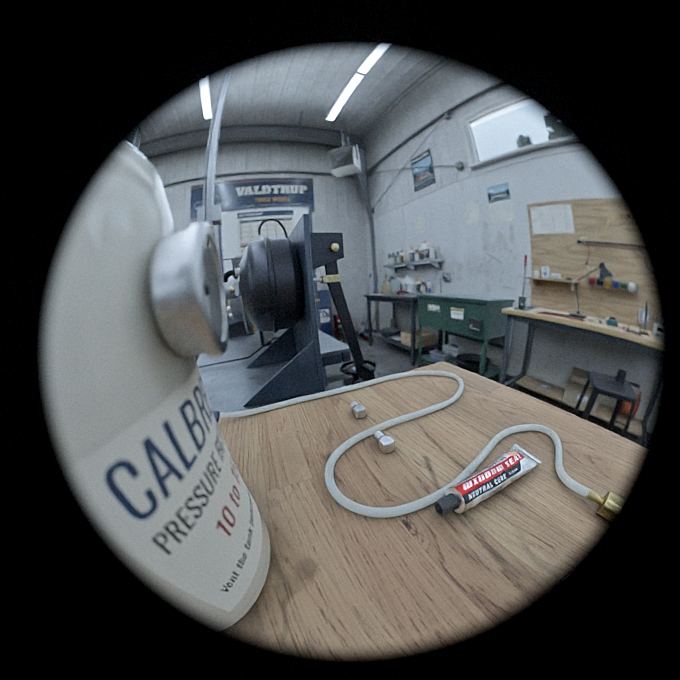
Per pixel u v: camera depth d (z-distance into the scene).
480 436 0.206
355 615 0.063
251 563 0.074
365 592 0.078
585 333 0.892
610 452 0.113
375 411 0.282
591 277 0.990
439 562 0.091
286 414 0.286
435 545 0.104
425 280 3.031
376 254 4.065
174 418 0.057
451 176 2.024
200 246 0.051
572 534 0.067
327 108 2.288
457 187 2.018
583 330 0.903
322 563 0.099
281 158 3.083
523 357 1.853
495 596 0.055
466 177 1.843
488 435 0.204
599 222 0.796
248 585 0.064
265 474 0.180
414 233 2.971
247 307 0.417
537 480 0.129
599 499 0.072
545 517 0.093
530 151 1.040
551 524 0.085
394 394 0.322
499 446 0.184
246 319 0.827
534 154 1.028
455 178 1.983
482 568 0.077
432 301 2.171
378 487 0.163
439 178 2.198
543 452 0.157
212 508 0.064
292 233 0.462
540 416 0.212
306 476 0.180
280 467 0.190
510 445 0.181
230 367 0.638
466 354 2.282
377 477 0.175
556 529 0.079
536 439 0.177
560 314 1.158
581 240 1.013
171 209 2.552
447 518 0.123
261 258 0.374
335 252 0.489
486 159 1.454
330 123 2.749
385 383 0.361
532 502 0.111
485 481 0.127
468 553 0.091
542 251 1.397
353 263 4.309
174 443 0.054
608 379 0.614
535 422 0.204
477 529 0.107
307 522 0.132
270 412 0.291
